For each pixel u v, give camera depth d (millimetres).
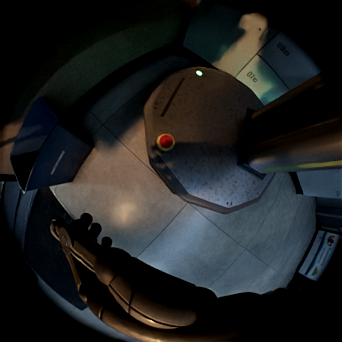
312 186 544
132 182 528
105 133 512
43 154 204
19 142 168
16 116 120
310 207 911
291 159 181
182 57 620
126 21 188
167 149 302
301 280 747
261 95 491
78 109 432
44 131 279
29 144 225
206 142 326
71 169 404
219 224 600
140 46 386
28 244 311
